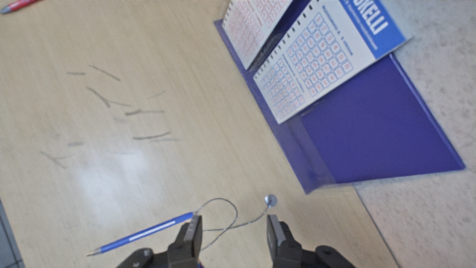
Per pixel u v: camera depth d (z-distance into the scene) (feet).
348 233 1.129
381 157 0.800
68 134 1.091
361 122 0.814
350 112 0.837
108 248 0.993
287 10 0.901
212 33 1.254
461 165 0.612
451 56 0.536
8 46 1.139
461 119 0.577
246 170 1.138
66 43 1.169
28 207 1.020
